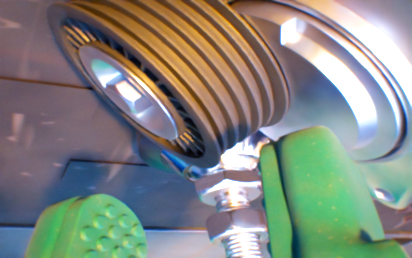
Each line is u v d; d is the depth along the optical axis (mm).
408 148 104
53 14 114
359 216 61
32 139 201
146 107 120
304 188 63
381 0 83
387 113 97
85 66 128
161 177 245
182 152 134
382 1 83
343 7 90
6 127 191
